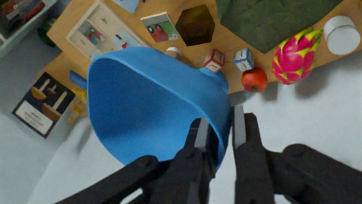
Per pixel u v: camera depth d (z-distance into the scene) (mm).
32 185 891
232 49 524
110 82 148
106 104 151
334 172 51
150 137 158
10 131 982
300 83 526
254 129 96
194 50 559
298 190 60
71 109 1293
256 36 483
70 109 1302
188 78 112
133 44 591
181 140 153
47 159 1073
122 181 65
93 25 597
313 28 428
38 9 1288
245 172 63
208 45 537
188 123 149
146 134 160
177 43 560
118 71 151
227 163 472
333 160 56
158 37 555
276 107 519
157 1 499
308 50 393
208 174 81
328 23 402
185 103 147
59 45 747
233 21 475
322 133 380
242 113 107
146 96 162
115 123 157
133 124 164
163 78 104
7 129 973
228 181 426
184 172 69
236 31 488
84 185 705
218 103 105
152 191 70
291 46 416
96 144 937
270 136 462
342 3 386
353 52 441
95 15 578
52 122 901
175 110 152
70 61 868
